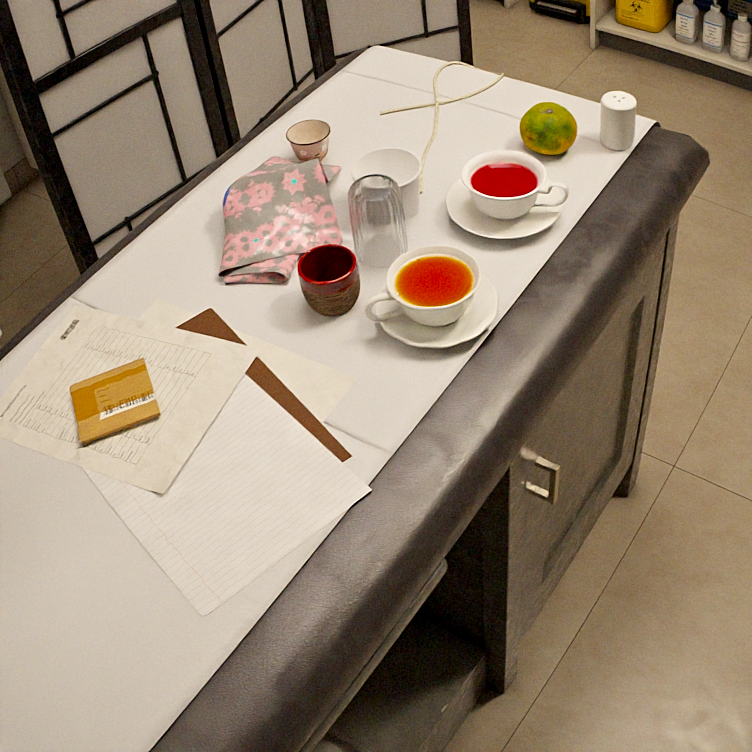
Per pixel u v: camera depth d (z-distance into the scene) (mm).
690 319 2222
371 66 1485
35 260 2650
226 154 1375
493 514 1227
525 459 1168
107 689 822
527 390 1027
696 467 1941
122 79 1806
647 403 1711
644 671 1655
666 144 1282
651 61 3031
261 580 886
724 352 2141
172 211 1283
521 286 1110
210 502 950
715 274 2315
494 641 1515
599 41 3116
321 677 835
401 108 1381
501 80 1421
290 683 823
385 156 1222
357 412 1010
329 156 1324
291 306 1128
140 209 2019
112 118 1840
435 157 1296
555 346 1062
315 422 1005
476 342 1058
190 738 787
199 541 921
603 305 1119
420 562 917
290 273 1156
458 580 1450
